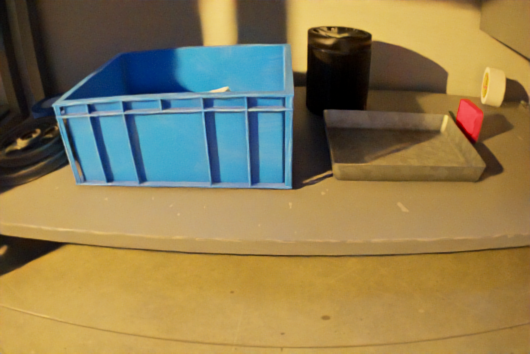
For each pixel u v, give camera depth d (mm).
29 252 756
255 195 611
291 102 527
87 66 1045
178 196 614
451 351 533
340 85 784
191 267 733
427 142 743
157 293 676
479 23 887
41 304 634
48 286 675
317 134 780
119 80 783
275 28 963
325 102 818
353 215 560
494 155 698
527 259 682
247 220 560
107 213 579
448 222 534
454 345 542
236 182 623
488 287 637
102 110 560
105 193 625
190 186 619
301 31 963
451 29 911
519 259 686
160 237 536
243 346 584
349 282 687
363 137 763
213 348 577
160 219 565
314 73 804
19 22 875
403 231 524
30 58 943
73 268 722
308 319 622
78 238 554
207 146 576
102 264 736
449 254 726
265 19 951
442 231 518
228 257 755
